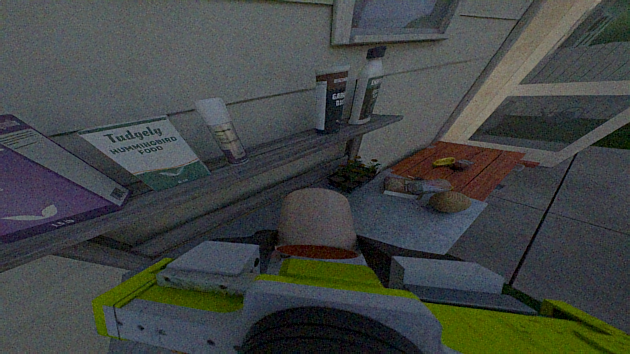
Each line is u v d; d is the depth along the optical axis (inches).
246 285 2.36
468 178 40.07
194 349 2.12
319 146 15.31
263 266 3.99
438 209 19.31
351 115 19.34
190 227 19.48
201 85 13.18
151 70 11.19
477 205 19.84
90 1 8.52
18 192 7.45
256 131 18.71
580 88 52.08
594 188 54.34
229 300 2.42
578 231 42.90
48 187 7.80
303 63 16.61
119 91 10.98
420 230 17.88
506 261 38.97
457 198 17.82
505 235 44.43
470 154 49.52
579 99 53.12
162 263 3.35
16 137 6.94
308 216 5.23
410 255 3.28
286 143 17.21
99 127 8.28
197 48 11.75
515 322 2.05
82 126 11.04
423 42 24.59
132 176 14.68
